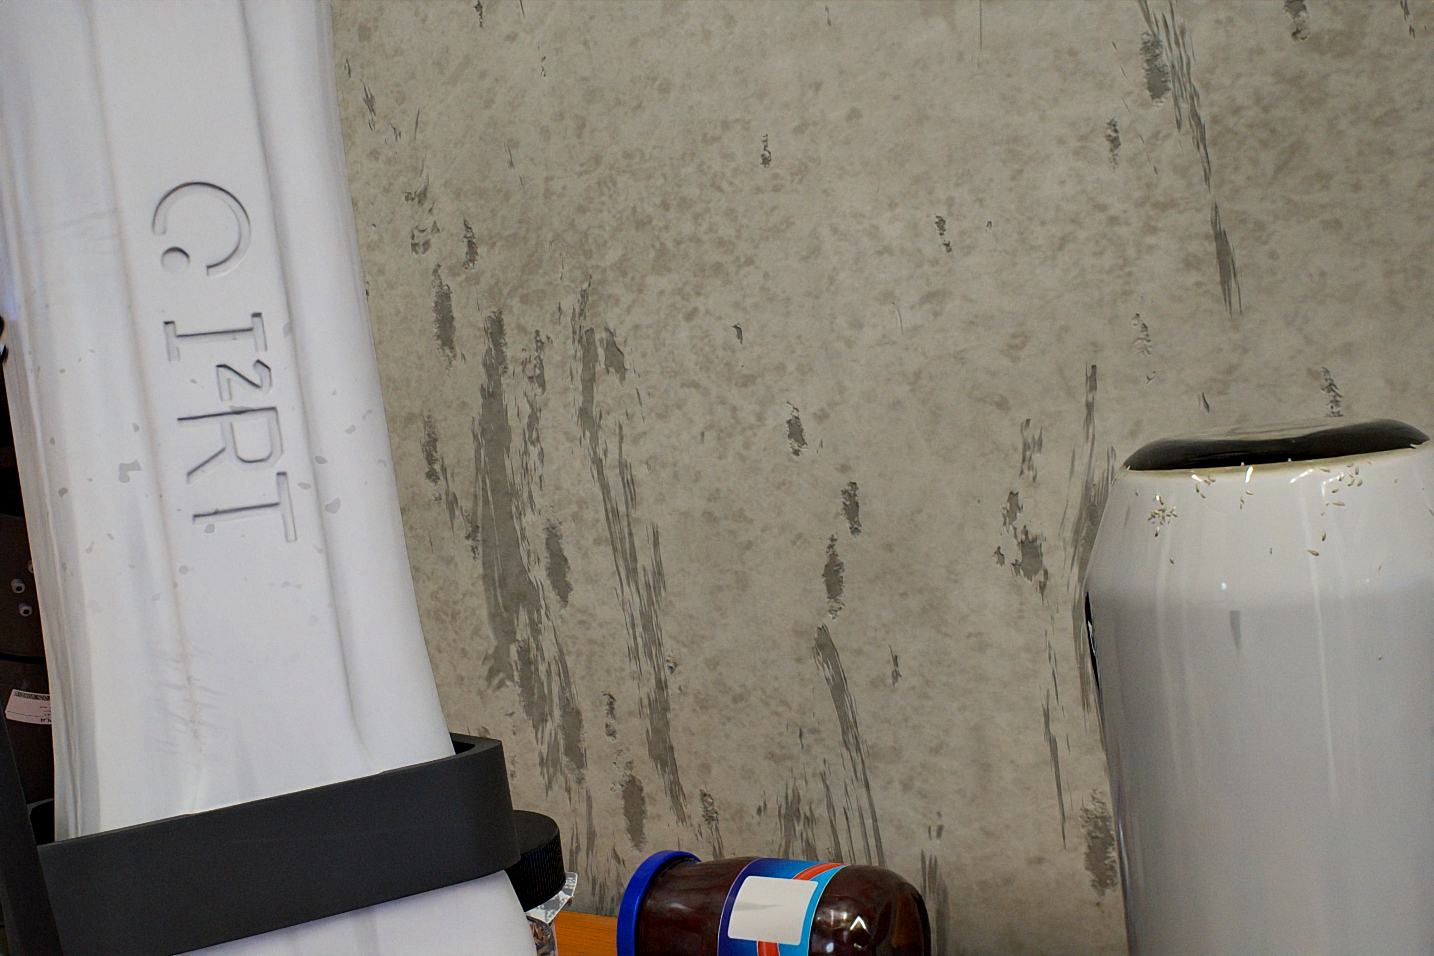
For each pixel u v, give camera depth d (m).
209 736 0.212
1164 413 0.599
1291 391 0.572
